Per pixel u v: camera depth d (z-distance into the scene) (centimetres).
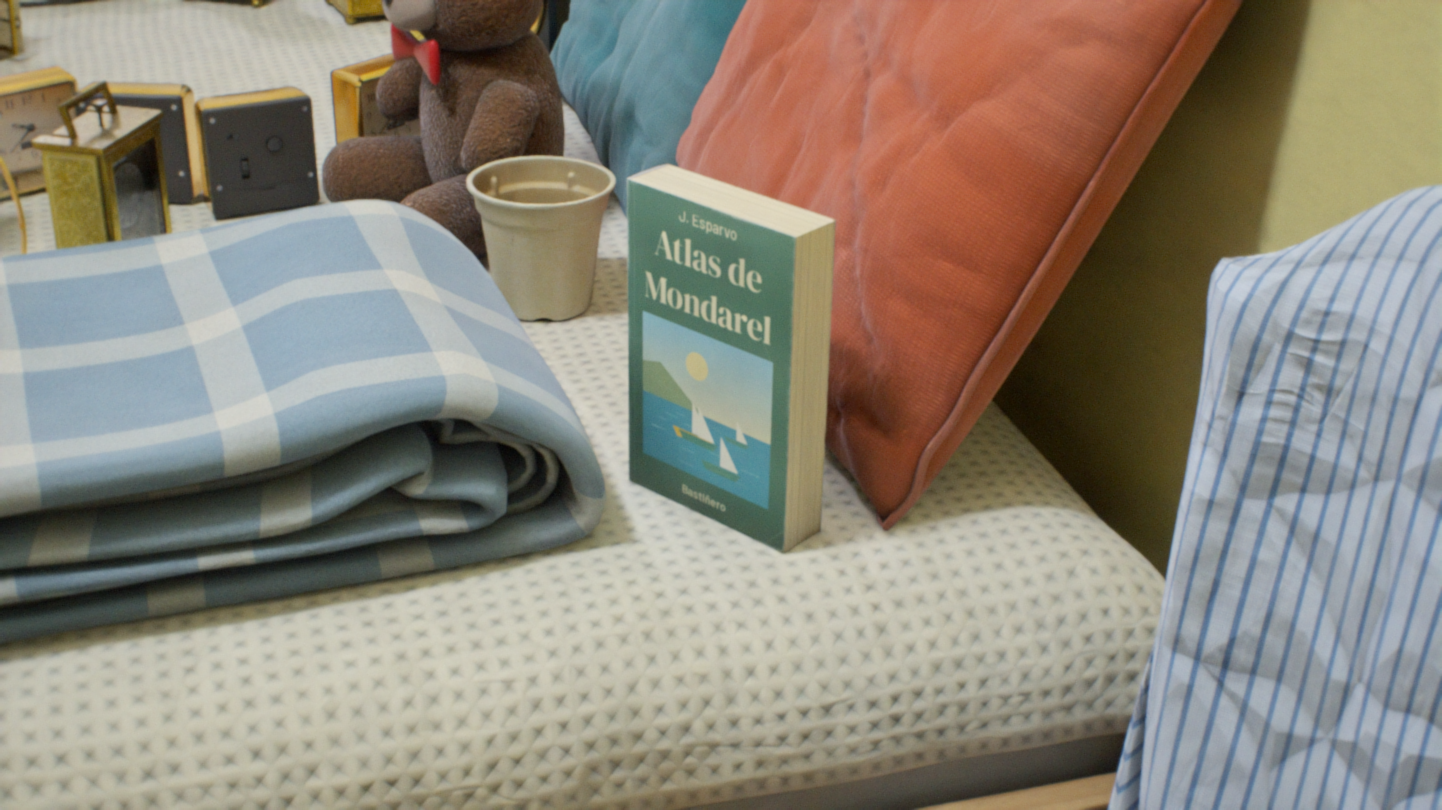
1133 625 98.3
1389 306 69.4
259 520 90.7
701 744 92.8
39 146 113.3
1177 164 106.6
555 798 91.4
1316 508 74.1
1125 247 113.5
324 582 93.4
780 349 93.4
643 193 96.2
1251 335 73.7
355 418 90.4
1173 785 82.4
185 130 137.0
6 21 168.6
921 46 100.0
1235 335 74.3
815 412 96.2
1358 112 89.9
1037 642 97.2
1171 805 82.7
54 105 140.0
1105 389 118.1
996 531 100.7
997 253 95.6
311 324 98.0
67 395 94.8
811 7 112.3
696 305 96.4
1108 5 92.6
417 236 110.7
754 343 94.4
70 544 88.1
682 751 92.6
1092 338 119.0
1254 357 73.8
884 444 99.9
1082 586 98.4
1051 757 100.3
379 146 135.6
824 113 107.7
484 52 128.9
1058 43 93.6
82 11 184.3
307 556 93.6
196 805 86.4
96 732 86.2
